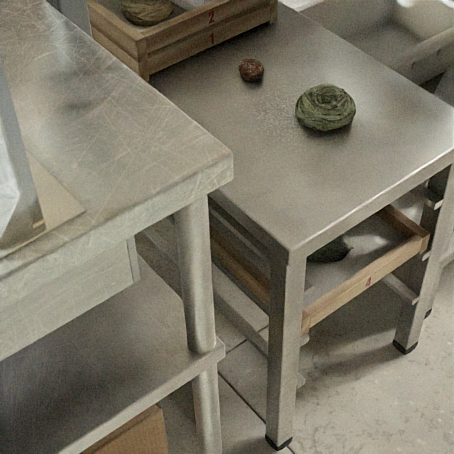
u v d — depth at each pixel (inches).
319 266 53.97
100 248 29.95
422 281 58.05
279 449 59.06
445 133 47.92
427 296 60.24
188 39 52.63
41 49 37.22
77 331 42.28
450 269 71.13
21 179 27.27
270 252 48.98
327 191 44.67
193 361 40.78
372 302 68.82
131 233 30.60
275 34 55.83
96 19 52.83
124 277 34.10
